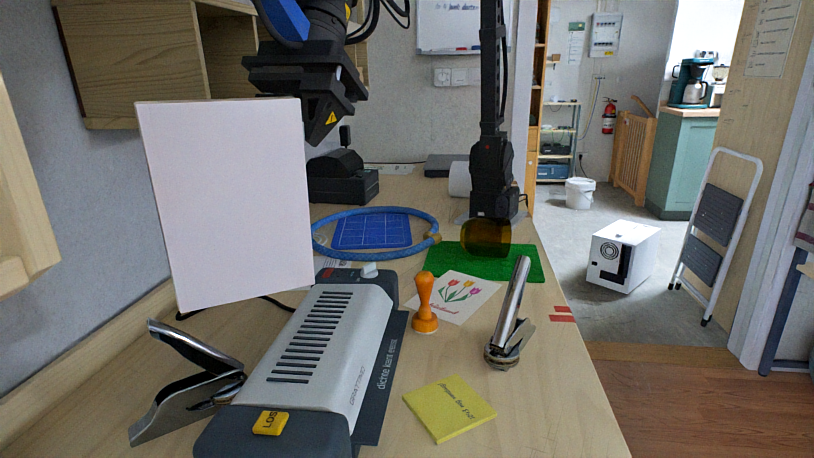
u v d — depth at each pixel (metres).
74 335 0.559
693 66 3.437
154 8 0.502
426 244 0.907
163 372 0.565
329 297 0.587
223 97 0.685
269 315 0.691
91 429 0.477
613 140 4.878
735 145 2.168
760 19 1.999
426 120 1.729
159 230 0.711
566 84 4.735
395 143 1.776
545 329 0.639
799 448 1.535
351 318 0.538
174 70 0.524
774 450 1.529
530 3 1.534
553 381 0.534
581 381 0.533
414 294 0.745
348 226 1.064
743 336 1.955
